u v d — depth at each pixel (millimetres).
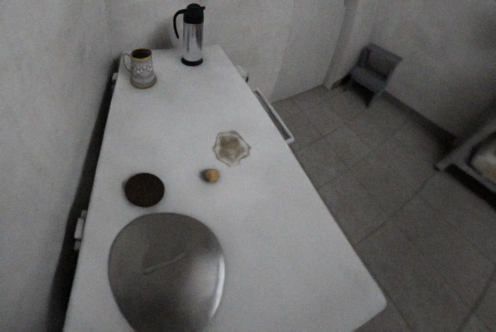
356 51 1074
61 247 146
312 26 1097
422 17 473
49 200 200
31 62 297
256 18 956
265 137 355
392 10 766
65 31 463
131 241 147
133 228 175
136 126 468
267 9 942
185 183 279
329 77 1207
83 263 102
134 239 151
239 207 192
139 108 542
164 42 988
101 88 729
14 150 184
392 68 648
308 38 1124
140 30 969
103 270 95
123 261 110
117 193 260
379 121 573
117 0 926
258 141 350
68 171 313
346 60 1092
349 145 572
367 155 431
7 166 154
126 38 981
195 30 718
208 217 187
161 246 135
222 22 959
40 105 295
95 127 575
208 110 504
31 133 242
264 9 942
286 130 367
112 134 438
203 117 479
